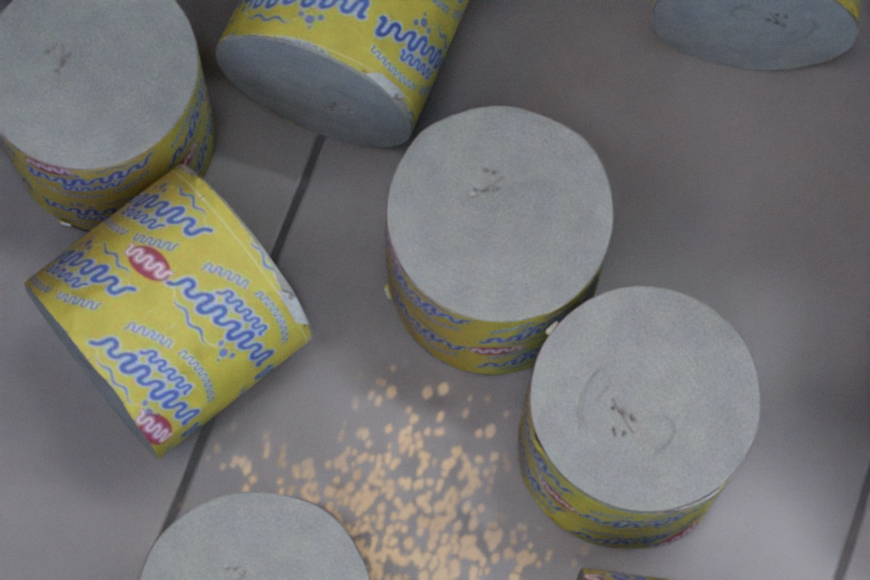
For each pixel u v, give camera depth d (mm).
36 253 979
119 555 936
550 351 873
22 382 960
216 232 876
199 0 1019
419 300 896
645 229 988
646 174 996
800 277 982
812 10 939
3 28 914
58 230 982
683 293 882
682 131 1003
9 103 903
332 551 846
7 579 932
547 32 1018
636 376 871
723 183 995
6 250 979
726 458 861
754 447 957
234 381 895
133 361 864
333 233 984
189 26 916
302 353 966
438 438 955
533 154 900
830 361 970
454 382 964
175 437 895
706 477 858
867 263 985
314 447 953
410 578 936
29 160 903
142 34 914
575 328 876
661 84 1010
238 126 1000
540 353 873
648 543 930
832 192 995
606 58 1014
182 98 905
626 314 879
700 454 861
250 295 878
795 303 978
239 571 843
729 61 1006
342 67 906
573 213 892
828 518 947
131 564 935
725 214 991
